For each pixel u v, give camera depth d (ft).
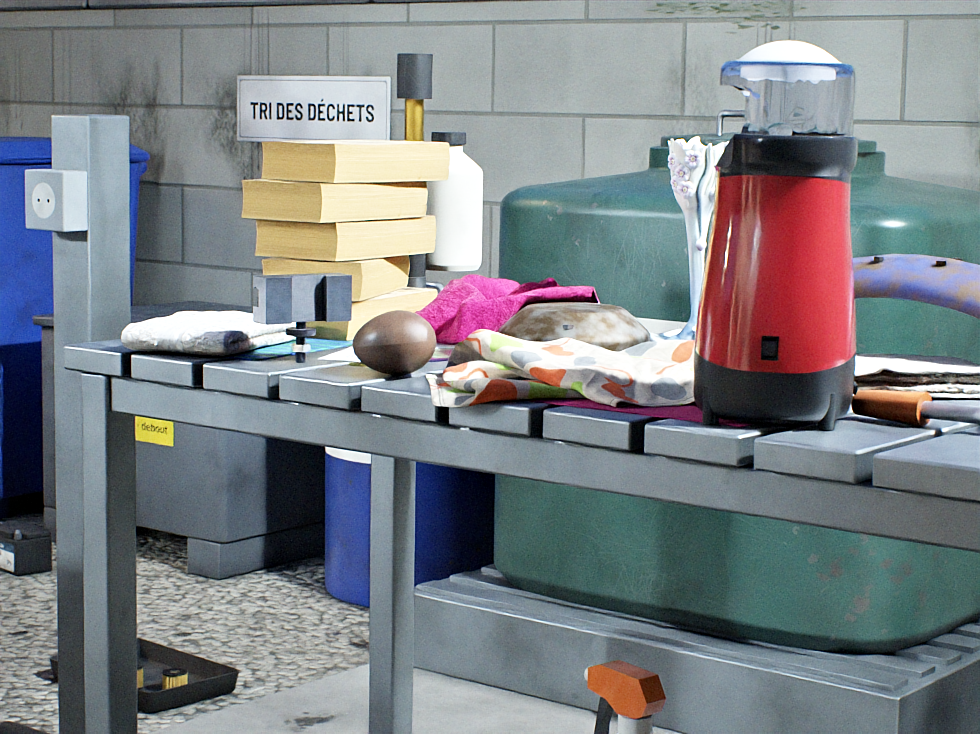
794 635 10.669
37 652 12.186
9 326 15.577
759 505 5.044
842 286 5.072
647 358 5.686
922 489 4.706
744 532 10.766
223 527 14.018
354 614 13.212
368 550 13.319
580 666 11.206
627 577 11.270
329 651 12.320
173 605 13.364
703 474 5.139
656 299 10.971
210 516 14.052
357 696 11.393
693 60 13.509
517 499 11.761
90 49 17.241
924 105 12.501
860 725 10.138
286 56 15.824
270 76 15.939
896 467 4.742
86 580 6.670
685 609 11.048
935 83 12.441
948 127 12.416
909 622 10.600
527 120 14.419
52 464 15.067
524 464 5.497
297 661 12.090
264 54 15.970
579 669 11.212
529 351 5.787
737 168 5.053
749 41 13.229
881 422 5.254
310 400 5.908
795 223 5.028
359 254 6.846
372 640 7.864
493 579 12.159
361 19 15.303
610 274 11.145
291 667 11.960
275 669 11.913
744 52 13.260
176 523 14.277
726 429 5.098
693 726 10.771
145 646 12.006
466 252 7.513
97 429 6.562
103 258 9.356
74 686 9.646
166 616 13.079
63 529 9.584
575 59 14.108
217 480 13.976
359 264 6.730
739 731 10.592
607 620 11.243
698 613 10.999
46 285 15.808
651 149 11.668
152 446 14.356
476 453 5.599
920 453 4.794
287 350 6.488
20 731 7.828
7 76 17.960
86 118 9.205
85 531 6.649
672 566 11.074
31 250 15.642
